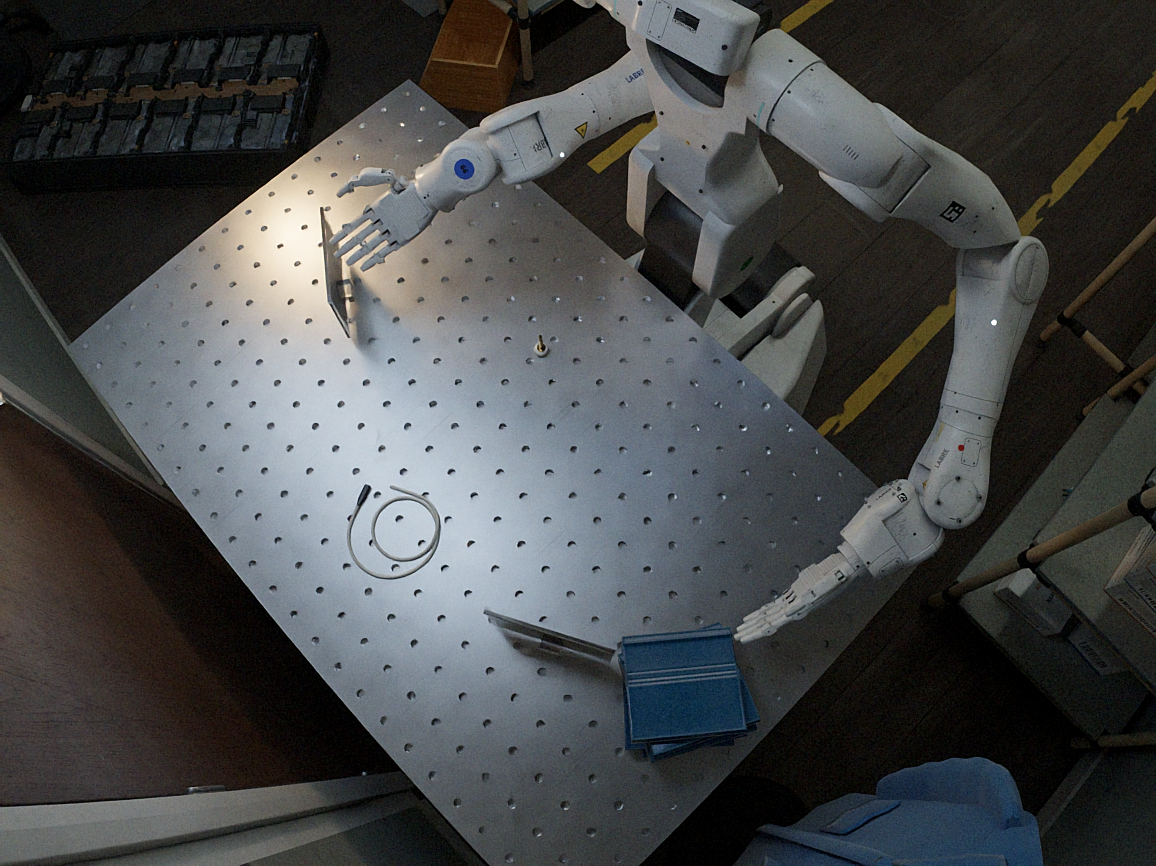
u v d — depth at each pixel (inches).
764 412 52.46
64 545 43.91
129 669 39.43
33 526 41.49
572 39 102.91
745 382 53.13
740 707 42.88
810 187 95.33
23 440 50.36
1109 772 67.96
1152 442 62.01
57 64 96.86
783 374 71.29
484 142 45.43
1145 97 101.35
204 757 39.39
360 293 55.35
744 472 51.69
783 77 34.35
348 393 53.01
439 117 60.14
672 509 50.47
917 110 99.40
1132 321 89.83
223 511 50.51
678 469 51.28
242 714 50.17
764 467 51.30
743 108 36.30
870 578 49.00
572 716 46.59
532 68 101.30
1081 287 91.23
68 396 71.37
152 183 95.18
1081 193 95.65
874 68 101.61
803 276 70.55
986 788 33.87
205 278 55.91
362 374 53.44
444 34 99.40
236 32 97.29
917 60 102.24
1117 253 92.85
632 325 54.45
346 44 103.17
